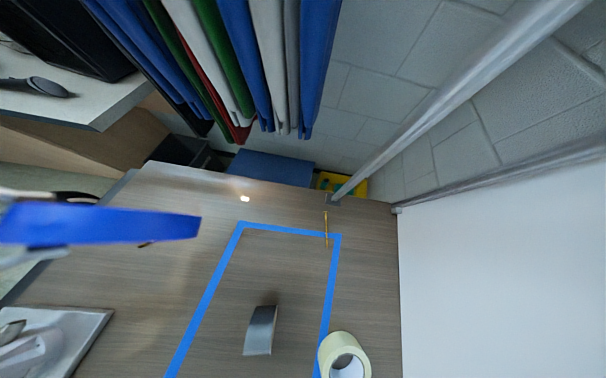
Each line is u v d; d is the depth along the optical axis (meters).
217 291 0.339
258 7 0.233
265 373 0.298
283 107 0.411
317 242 0.425
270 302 0.348
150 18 0.299
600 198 0.169
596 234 0.166
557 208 0.196
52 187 1.034
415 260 0.388
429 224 0.377
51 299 0.289
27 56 0.454
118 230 0.129
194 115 0.548
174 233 0.165
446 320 0.283
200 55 0.311
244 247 0.386
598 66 0.326
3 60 0.433
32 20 0.330
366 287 0.398
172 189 0.415
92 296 0.301
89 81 0.455
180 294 0.326
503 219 0.244
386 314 0.380
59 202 0.822
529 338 0.189
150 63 0.347
